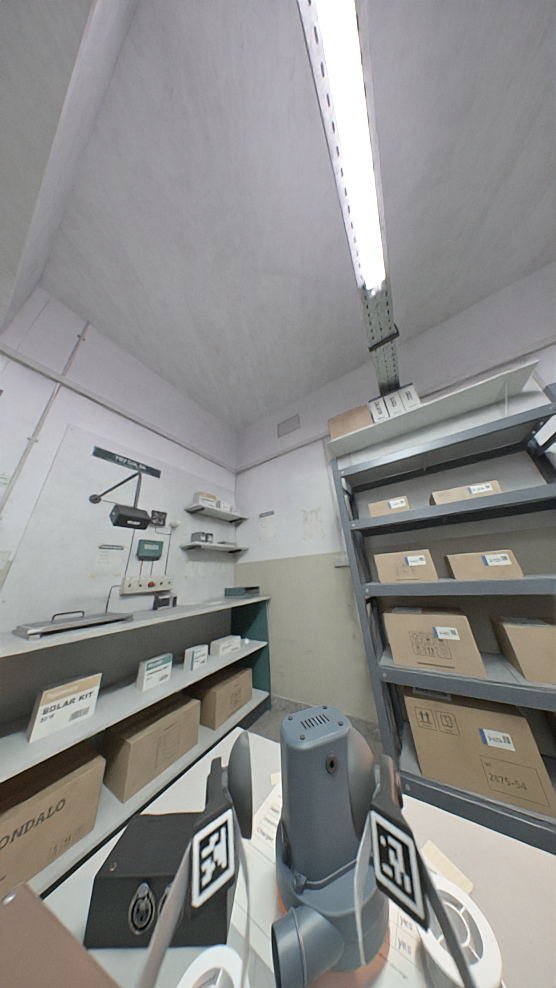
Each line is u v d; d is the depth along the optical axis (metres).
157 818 0.235
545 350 1.424
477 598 1.261
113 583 1.403
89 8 0.561
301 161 1.106
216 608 1.462
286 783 0.208
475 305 1.762
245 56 0.876
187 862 0.088
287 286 1.581
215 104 0.960
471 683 0.895
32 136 0.714
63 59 0.613
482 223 1.349
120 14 0.704
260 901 0.195
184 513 2.003
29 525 1.154
